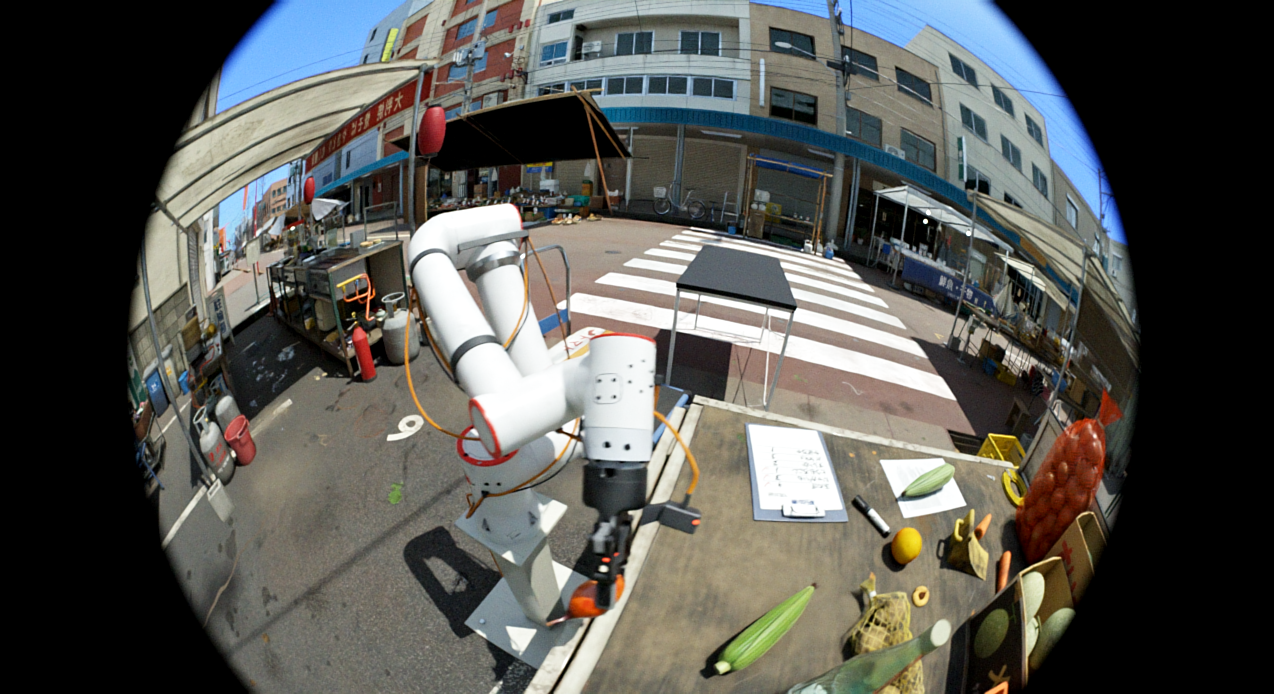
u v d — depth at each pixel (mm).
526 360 636
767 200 8067
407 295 2456
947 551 466
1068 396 953
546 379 448
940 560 453
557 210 8966
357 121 2036
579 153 8996
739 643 370
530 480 583
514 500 584
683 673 367
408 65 1435
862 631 351
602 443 376
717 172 11070
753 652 353
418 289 502
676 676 363
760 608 466
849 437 919
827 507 652
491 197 10961
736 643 372
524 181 13492
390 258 2368
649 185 12086
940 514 573
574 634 447
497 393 412
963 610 296
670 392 1851
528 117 7083
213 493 505
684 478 743
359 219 14628
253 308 3031
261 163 1337
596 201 10241
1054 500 224
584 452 381
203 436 596
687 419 937
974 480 640
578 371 431
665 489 724
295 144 1724
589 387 404
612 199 9913
